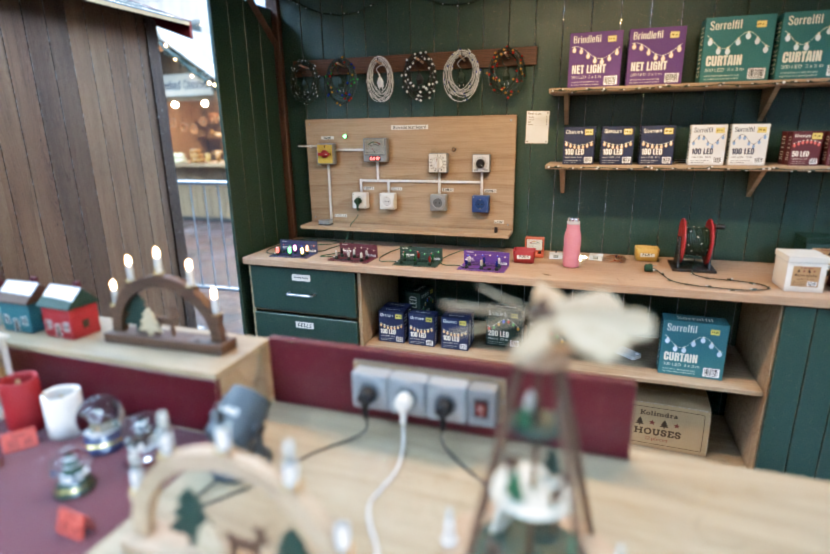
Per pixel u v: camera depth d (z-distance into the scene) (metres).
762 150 2.102
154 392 1.194
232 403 1.005
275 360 1.275
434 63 2.585
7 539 0.873
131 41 3.190
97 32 2.973
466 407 1.089
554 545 0.775
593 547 0.784
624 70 2.349
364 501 0.951
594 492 0.964
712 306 2.488
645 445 2.354
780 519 0.891
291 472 0.697
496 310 0.664
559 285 2.157
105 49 3.028
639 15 2.276
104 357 1.218
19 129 2.610
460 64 2.547
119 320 1.296
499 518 0.791
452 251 2.679
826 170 2.022
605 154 2.275
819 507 0.917
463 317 2.467
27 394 1.161
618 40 2.174
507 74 2.429
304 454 1.091
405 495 0.965
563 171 2.386
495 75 2.440
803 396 1.982
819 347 1.922
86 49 2.917
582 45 2.221
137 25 3.222
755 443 2.110
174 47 7.980
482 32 2.496
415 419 1.190
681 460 1.051
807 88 2.156
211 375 1.125
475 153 2.616
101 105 3.030
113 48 3.077
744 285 2.039
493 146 2.579
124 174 3.212
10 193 2.598
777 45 2.026
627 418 1.031
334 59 2.679
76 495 0.965
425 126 2.660
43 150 2.731
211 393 1.138
